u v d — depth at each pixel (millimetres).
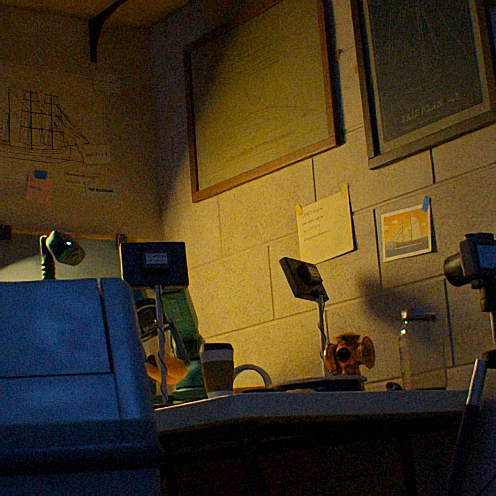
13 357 1481
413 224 2871
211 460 3277
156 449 1417
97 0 3565
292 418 2366
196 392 3161
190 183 3605
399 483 2855
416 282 2859
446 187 2797
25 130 3506
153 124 3774
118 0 3578
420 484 2802
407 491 2636
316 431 2511
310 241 3159
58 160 3551
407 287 2881
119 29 3771
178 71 3693
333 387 2531
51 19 3634
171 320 2850
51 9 3598
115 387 1457
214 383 2385
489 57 2689
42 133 3537
